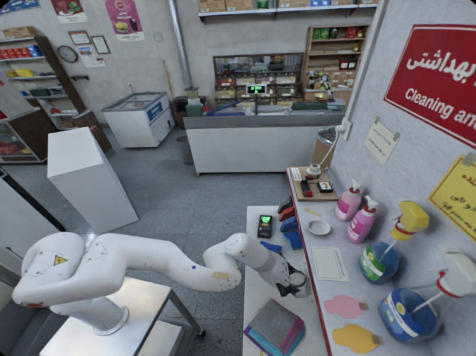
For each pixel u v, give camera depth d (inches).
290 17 134.80
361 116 29.61
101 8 135.17
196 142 105.72
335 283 23.22
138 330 31.54
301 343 28.95
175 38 145.08
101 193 79.10
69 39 147.76
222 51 149.39
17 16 138.43
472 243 14.66
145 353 45.68
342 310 20.96
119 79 165.22
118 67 159.23
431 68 17.81
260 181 115.59
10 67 161.46
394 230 19.23
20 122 125.00
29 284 15.99
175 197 107.32
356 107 31.01
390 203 23.53
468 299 14.91
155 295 35.69
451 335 16.13
